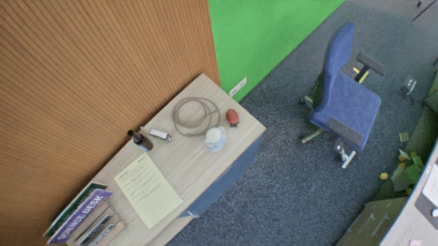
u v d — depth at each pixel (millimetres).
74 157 954
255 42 1611
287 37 2014
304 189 1953
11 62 466
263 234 1846
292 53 2378
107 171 1149
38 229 1004
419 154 1986
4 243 783
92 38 662
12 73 487
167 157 1167
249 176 2008
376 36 2447
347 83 1771
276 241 1821
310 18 2121
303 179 1981
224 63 1490
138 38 824
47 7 466
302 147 2071
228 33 1276
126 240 1034
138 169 1147
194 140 1191
